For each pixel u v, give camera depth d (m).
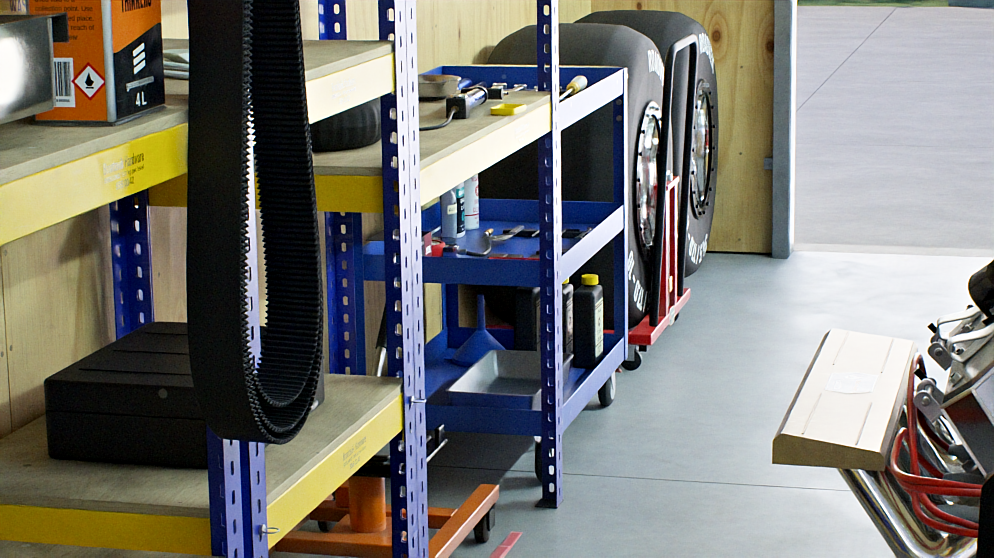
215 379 2.673
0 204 2.190
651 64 6.013
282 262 2.838
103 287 3.713
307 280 2.828
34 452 3.199
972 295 2.599
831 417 2.554
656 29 6.673
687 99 6.183
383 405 3.469
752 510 4.655
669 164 6.350
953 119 10.776
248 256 2.853
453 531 4.217
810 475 4.899
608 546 4.437
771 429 5.279
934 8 17.319
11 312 3.389
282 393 2.790
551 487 4.842
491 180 5.732
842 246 7.563
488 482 4.887
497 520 4.616
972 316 2.696
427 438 4.304
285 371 2.821
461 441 5.220
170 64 3.101
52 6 2.491
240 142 2.614
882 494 2.482
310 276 2.827
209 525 2.925
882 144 9.968
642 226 6.226
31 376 3.463
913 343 2.914
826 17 16.652
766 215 7.397
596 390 5.160
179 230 4.024
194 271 2.653
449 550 4.161
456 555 4.397
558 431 4.677
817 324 6.384
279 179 2.803
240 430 2.717
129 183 2.490
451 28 5.747
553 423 4.709
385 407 3.480
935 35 15.094
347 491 4.367
